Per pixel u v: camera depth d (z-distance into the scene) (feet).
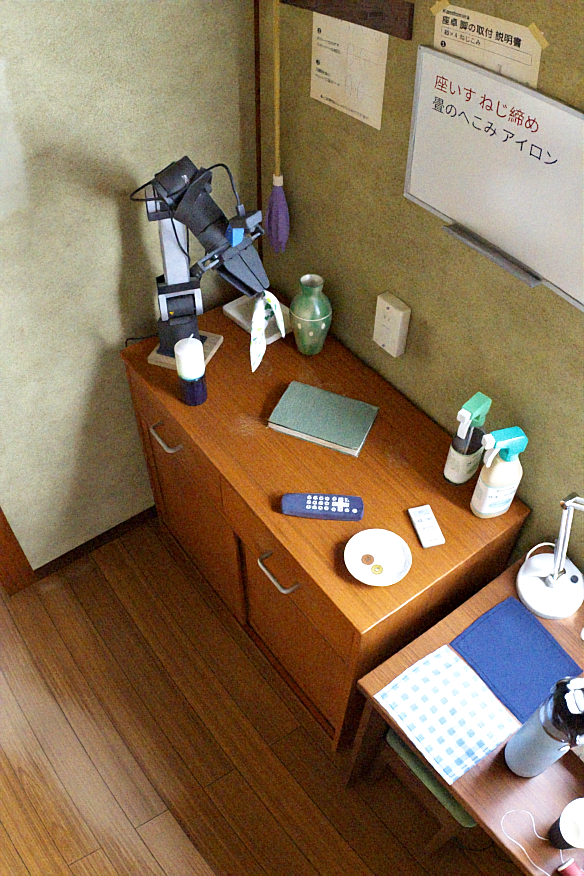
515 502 4.393
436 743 3.433
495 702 3.576
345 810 5.327
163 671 6.150
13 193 4.076
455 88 3.213
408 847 5.098
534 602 3.922
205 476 4.943
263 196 5.339
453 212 3.717
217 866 4.988
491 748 3.398
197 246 5.350
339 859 5.042
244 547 5.283
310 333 5.038
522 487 4.389
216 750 5.671
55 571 6.802
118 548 7.012
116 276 5.060
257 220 3.272
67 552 6.736
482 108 3.146
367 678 3.693
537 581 4.005
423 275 4.252
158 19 3.819
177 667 6.181
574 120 2.740
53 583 6.718
